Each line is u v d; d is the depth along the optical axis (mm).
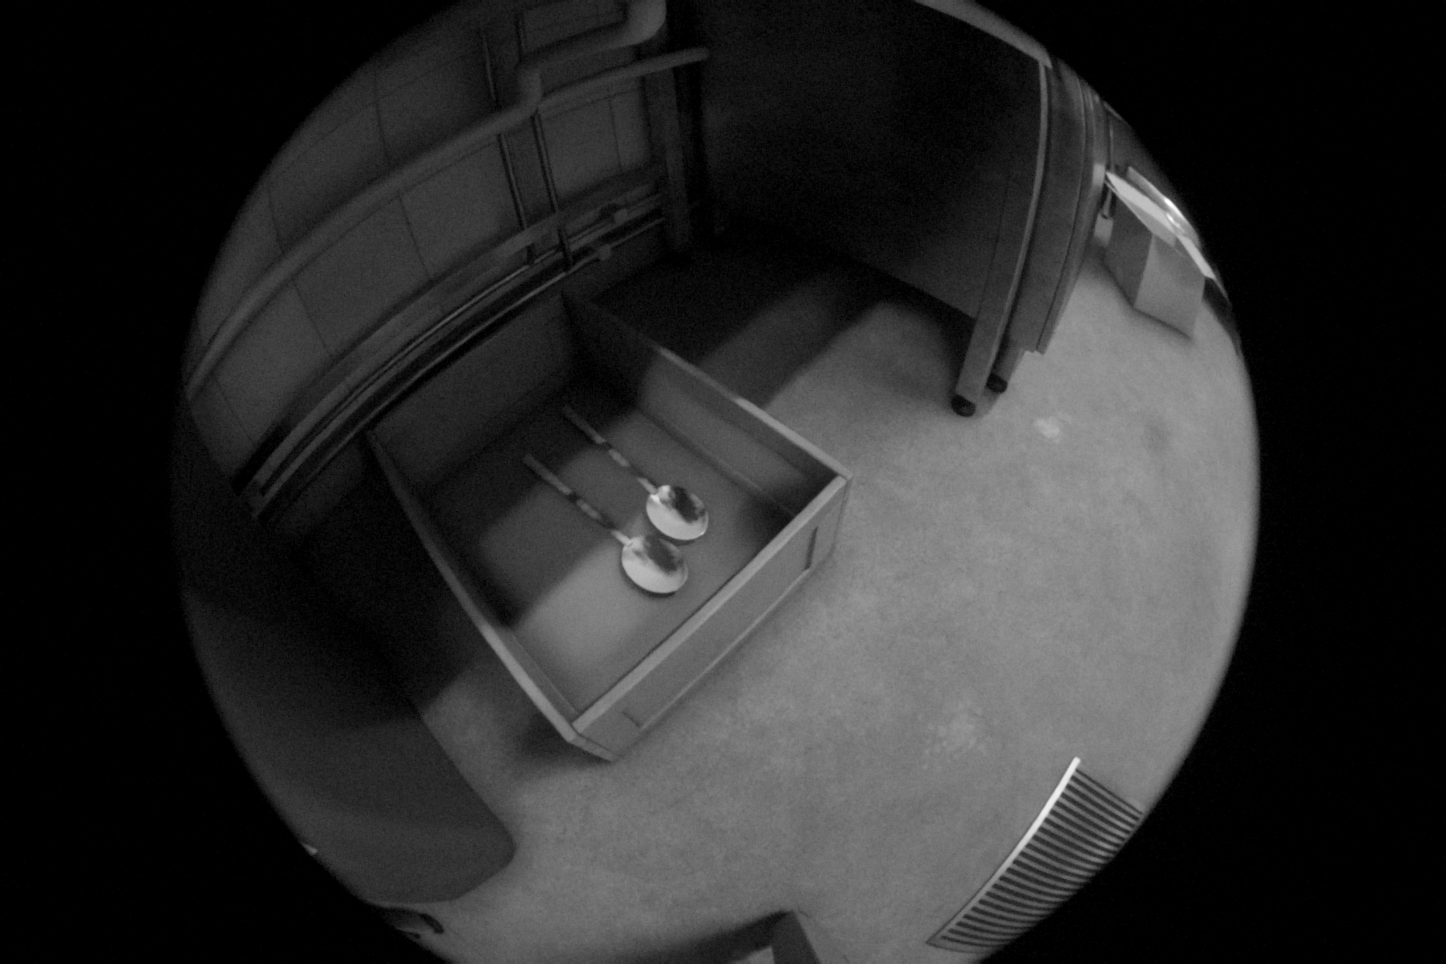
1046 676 537
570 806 502
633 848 472
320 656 372
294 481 662
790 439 555
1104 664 526
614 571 663
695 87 738
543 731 556
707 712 564
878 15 418
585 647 608
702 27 609
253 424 546
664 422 763
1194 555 580
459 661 607
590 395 837
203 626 152
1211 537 588
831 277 995
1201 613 515
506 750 541
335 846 162
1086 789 426
